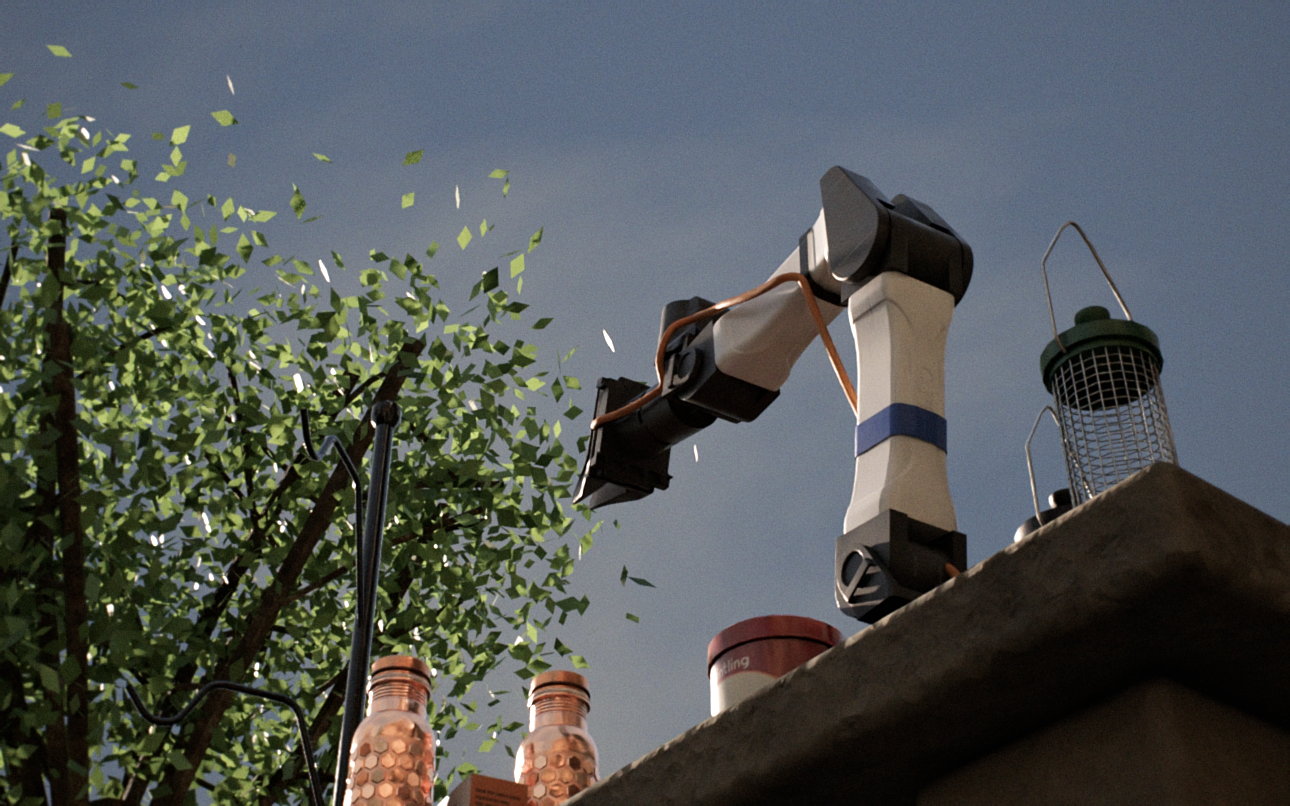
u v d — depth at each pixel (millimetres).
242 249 9758
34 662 7979
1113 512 861
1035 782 918
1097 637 870
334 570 9458
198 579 9691
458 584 10543
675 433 1562
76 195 9907
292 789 9679
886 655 959
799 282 1377
